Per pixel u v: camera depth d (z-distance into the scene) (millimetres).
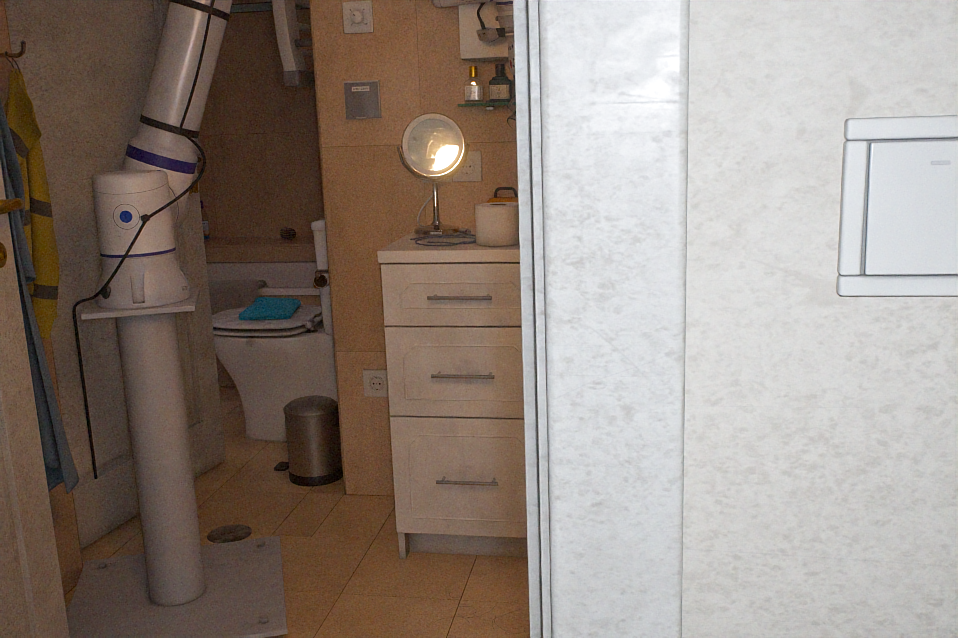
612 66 447
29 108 2093
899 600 497
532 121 471
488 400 2340
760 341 478
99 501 2662
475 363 2326
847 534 493
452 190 2667
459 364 2333
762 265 470
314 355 3309
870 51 440
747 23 446
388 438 2870
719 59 452
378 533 2659
